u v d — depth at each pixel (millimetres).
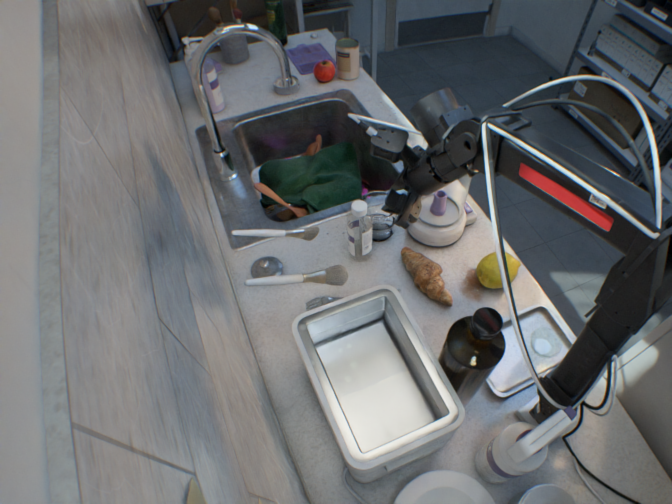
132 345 177
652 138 323
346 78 1220
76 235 154
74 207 161
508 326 809
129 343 175
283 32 1291
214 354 373
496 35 3252
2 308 105
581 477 671
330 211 942
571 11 2658
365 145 1147
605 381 763
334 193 1099
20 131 149
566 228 2158
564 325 821
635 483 669
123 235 220
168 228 365
